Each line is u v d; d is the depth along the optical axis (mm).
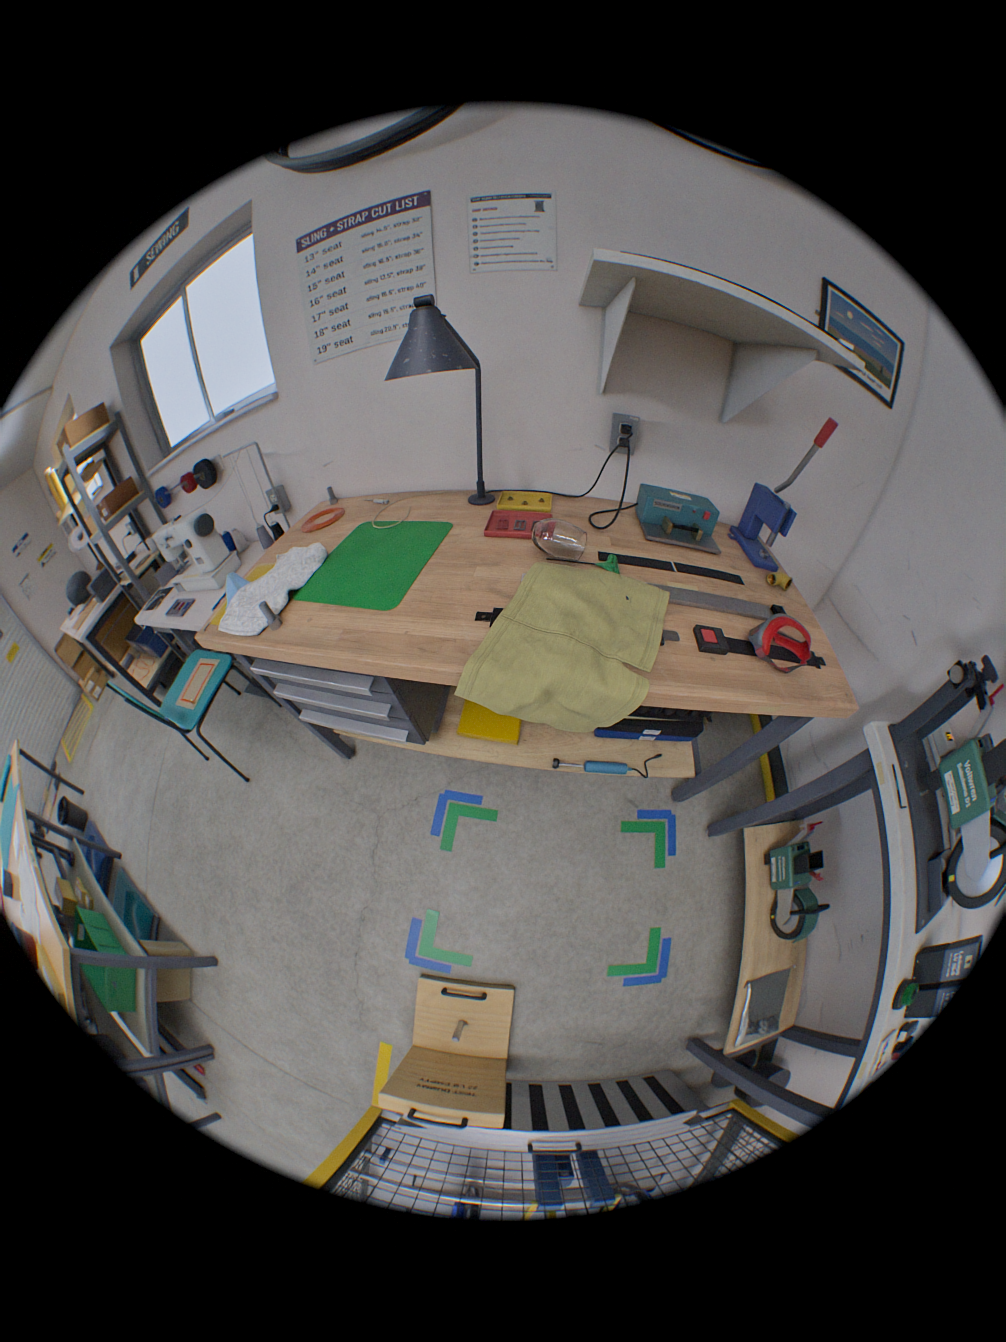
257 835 1023
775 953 492
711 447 646
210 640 546
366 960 755
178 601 908
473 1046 519
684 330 401
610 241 239
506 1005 639
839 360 140
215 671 1048
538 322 476
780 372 282
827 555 753
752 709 439
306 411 687
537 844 1071
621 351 502
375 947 796
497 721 1115
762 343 283
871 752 341
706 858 960
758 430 547
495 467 845
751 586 606
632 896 912
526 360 570
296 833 1057
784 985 384
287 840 1031
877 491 462
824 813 722
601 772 996
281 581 629
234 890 833
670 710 921
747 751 703
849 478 500
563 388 621
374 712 724
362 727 866
